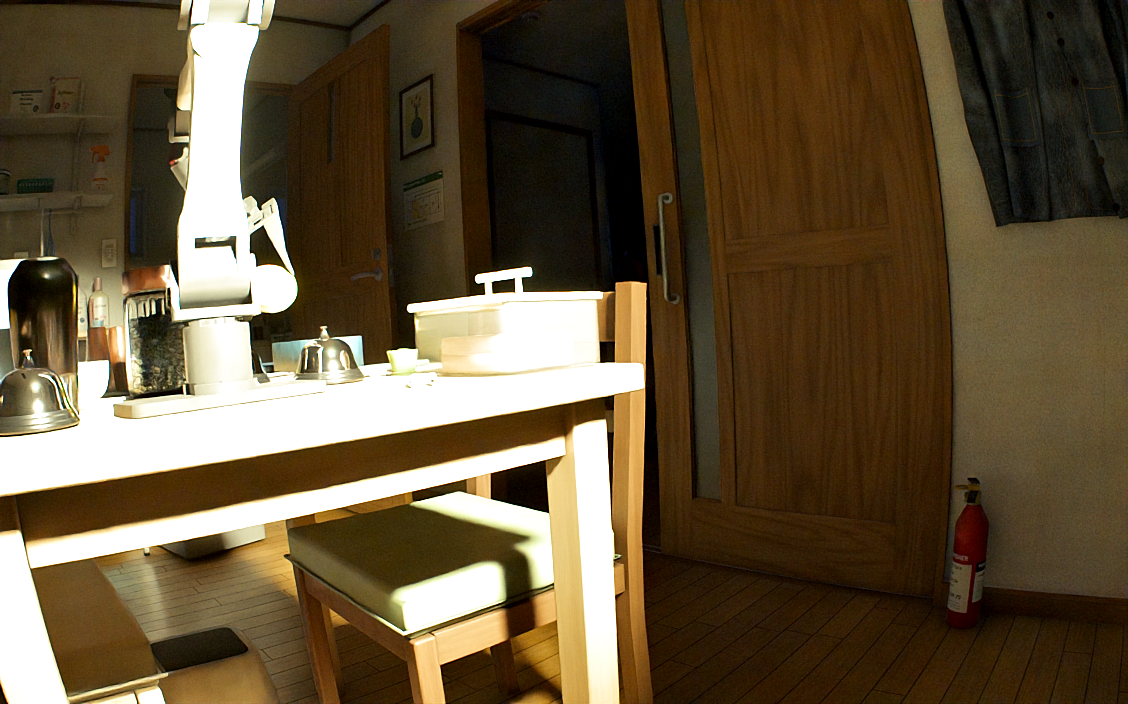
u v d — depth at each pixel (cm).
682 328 206.4
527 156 422.2
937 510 155.4
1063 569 129.7
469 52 266.7
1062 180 118.6
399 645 82.7
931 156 145.2
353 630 170.2
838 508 175.9
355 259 272.2
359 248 269.5
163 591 191.8
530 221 424.9
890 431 164.0
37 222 222.9
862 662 133.0
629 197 636.4
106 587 75.3
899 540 163.2
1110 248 117.0
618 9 336.9
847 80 160.2
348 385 69.8
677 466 212.4
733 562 200.7
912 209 153.2
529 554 91.5
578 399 67.7
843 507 174.8
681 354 207.6
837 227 168.8
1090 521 124.7
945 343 148.9
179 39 261.7
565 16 343.6
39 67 213.4
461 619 83.7
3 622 33.1
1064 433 129.3
